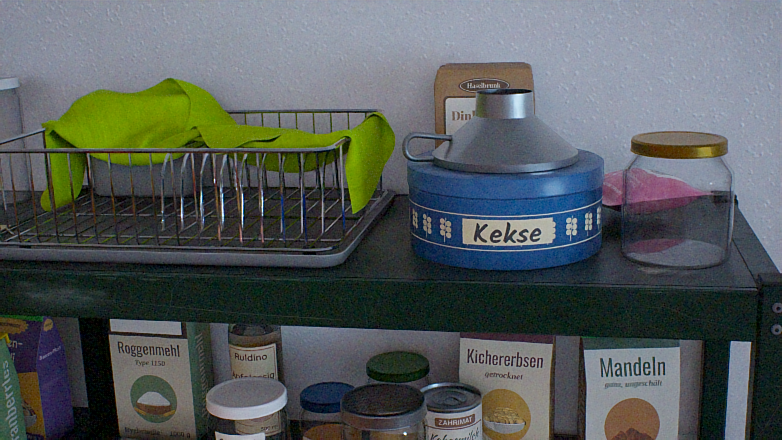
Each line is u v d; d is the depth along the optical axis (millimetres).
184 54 1234
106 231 1064
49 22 1257
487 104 920
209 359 1282
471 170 895
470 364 1159
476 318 855
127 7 1233
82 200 1184
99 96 1130
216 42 1222
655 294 821
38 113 1291
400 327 871
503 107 914
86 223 1103
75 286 922
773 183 1139
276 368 1204
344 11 1184
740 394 1206
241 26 1212
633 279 847
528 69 1074
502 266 882
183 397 1237
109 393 1339
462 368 1161
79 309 927
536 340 1142
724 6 1102
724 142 858
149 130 1094
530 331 849
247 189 1184
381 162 1057
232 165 1192
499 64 1099
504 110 914
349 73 1201
